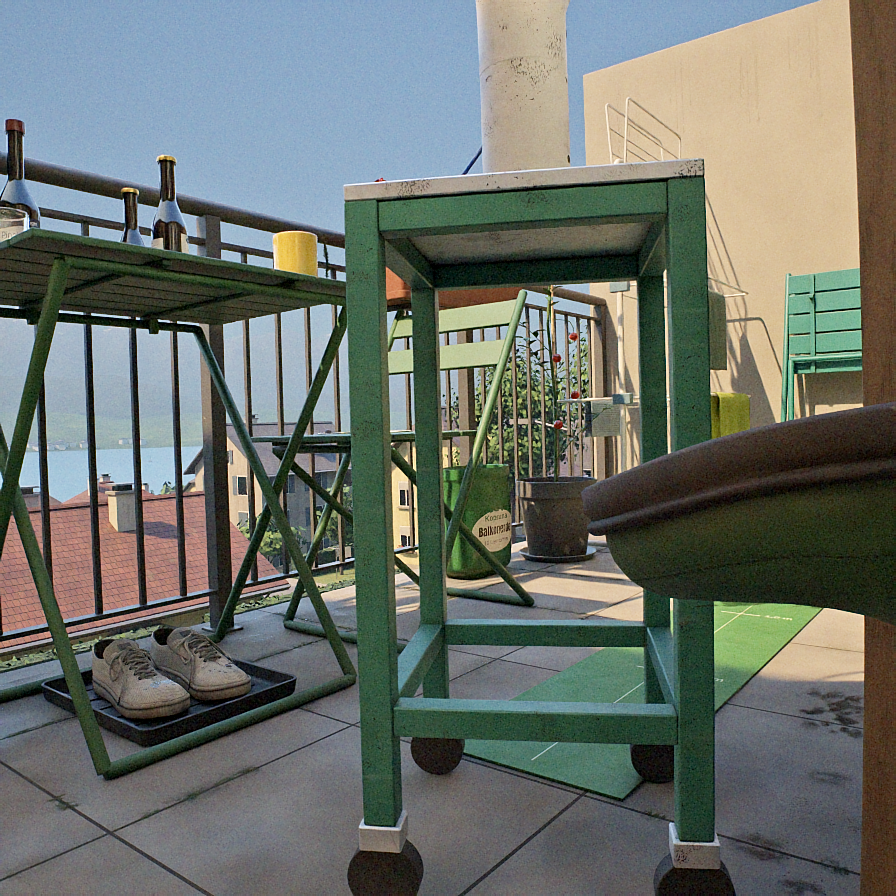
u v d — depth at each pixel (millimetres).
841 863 761
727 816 867
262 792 962
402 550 2248
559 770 993
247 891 749
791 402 2724
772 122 2847
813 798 898
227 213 1760
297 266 1343
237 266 1144
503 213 665
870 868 510
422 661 848
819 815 858
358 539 693
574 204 655
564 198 656
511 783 971
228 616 1625
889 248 492
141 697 1189
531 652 1531
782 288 2853
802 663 1400
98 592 1524
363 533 692
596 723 666
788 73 2802
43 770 1030
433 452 979
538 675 1390
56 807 925
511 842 831
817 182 2759
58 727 1185
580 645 958
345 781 988
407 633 1699
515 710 679
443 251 897
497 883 755
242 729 1170
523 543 2921
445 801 928
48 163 1437
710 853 650
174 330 1573
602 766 1000
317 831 864
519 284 964
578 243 873
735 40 2915
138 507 1596
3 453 1151
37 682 1345
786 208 2831
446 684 993
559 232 820
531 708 683
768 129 2857
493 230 689
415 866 700
